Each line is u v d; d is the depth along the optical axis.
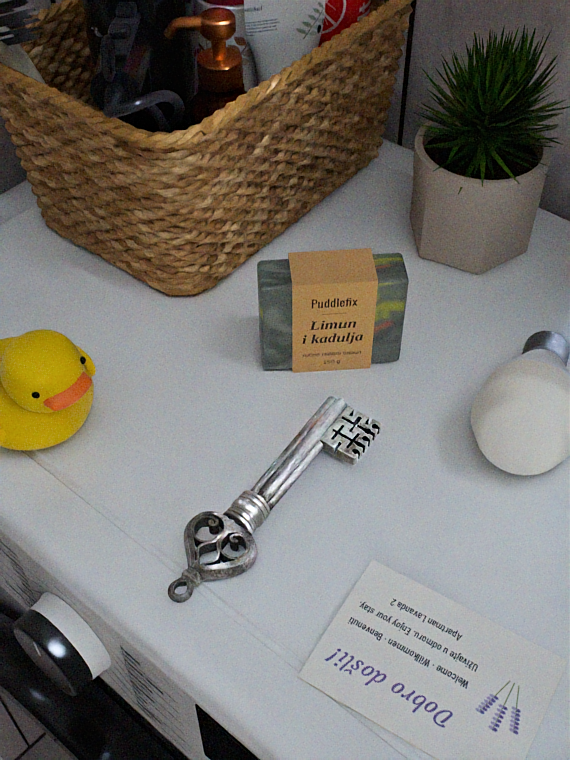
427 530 0.485
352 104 0.630
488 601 0.457
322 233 0.654
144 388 0.554
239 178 0.563
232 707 0.425
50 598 0.517
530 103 0.546
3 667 0.601
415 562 0.472
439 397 0.549
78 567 0.472
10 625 0.636
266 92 0.536
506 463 0.484
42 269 0.628
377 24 0.601
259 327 0.559
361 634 0.443
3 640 0.622
